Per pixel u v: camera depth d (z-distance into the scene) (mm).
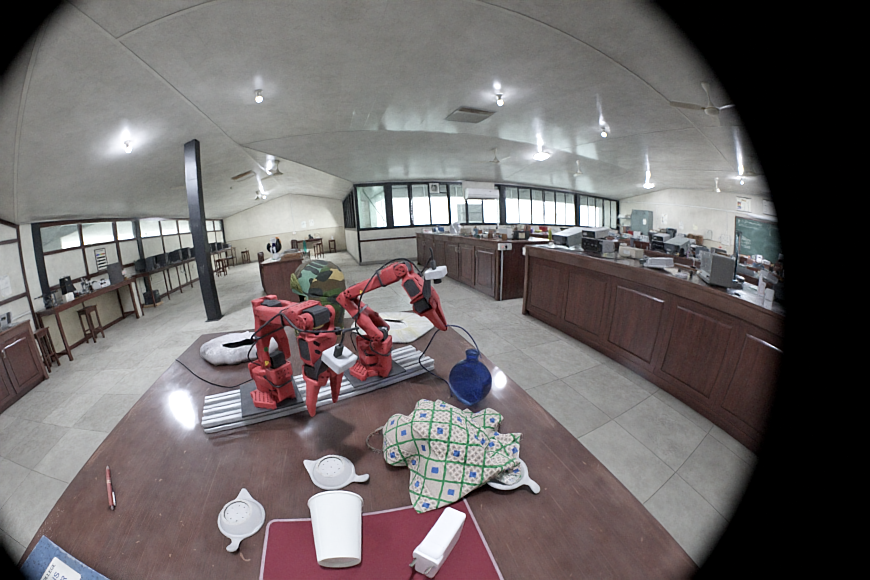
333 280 1016
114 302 4652
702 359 951
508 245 3632
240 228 12254
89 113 1476
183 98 2218
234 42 1547
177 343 3318
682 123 1708
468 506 347
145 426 558
